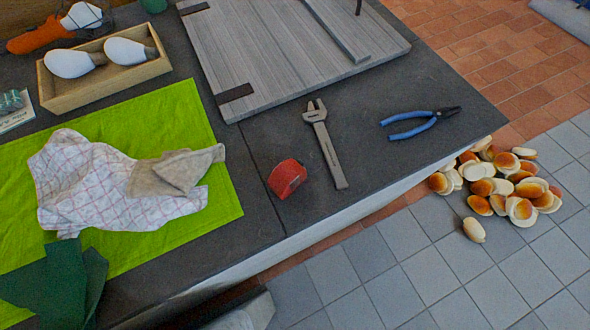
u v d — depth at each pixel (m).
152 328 0.874
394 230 1.069
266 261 0.628
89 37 0.572
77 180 0.375
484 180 1.087
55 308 0.307
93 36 0.561
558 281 0.962
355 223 1.088
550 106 1.346
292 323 0.925
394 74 0.491
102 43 0.521
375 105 0.456
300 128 0.438
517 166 1.076
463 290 0.957
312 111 0.438
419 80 0.481
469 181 1.161
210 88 0.488
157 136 0.438
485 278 0.974
